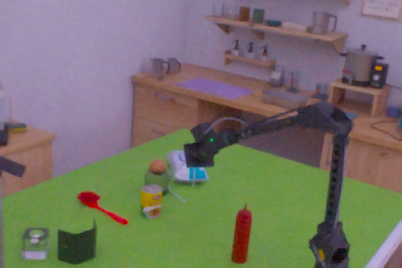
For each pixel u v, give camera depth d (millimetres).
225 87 3543
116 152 3733
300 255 1932
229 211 2199
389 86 3311
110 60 3458
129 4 3482
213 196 2314
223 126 3809
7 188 2432
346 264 1740
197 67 4031
